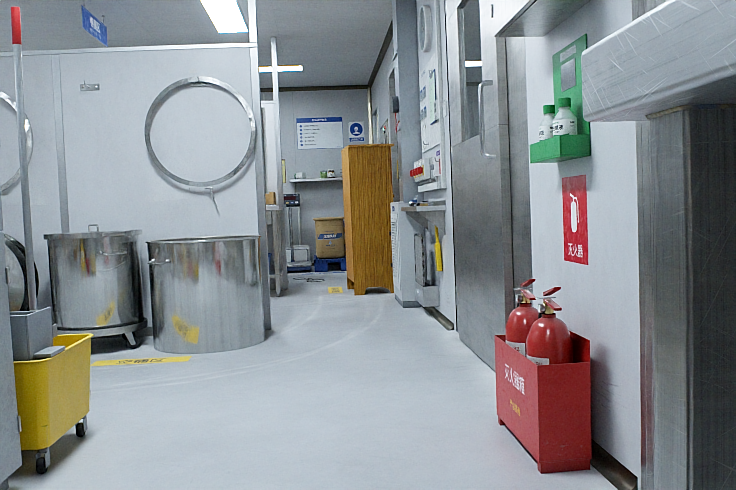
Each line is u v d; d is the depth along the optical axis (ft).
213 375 10.488
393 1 16.701
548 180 7.541
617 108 1.105
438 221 13.957
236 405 8.785
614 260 5.919
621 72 1.077
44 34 19.738
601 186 6.121
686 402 1.088
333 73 27.638
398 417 8.009
